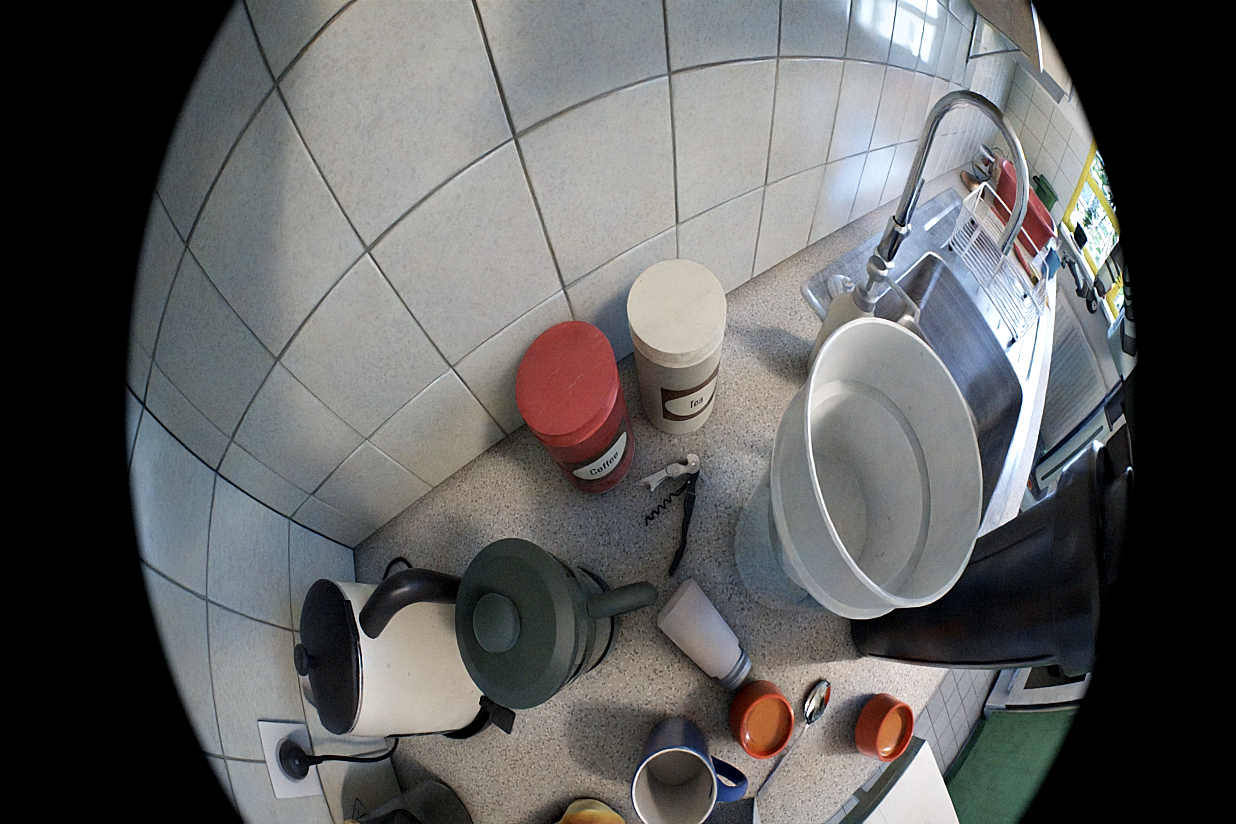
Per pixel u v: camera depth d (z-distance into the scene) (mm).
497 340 341
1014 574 79
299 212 136
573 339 320
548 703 313
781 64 255
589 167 265
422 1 107
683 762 264
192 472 108
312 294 180
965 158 644
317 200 143
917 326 616
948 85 341
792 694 279
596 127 241
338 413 265
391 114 147
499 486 433
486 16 139
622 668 323
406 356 284
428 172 193
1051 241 472
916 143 454
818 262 513
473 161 211
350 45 94
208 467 140
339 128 125
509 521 411
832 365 185
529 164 236
